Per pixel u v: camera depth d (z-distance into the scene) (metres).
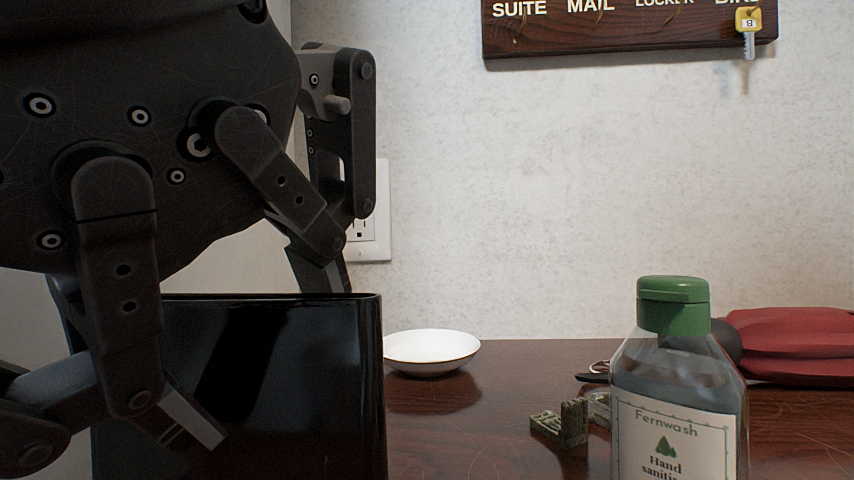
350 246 0.408
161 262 0.086
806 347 0.230
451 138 0.404
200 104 0.080
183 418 0.106
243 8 0.082
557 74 0.395
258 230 0.317
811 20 0.377
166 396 0.099
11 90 0.057
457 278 0.406
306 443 0.129
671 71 0.387
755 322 0.242
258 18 0.087
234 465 0.131
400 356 0.318
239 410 0.131
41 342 0.148
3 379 0.083
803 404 0.224
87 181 0.062
